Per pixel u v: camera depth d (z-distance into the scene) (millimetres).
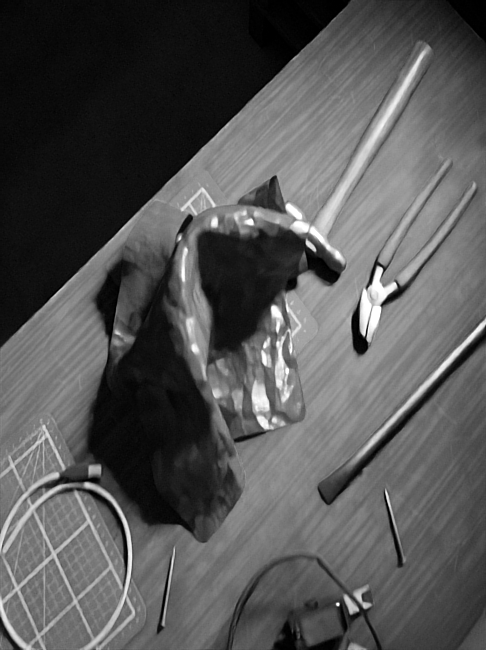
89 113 1753
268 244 630
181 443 631
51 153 1719
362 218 751
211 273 665
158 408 659
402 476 671
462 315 719
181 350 597
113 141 1730
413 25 824
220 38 1821
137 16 1840
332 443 680
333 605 579
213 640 628
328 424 686
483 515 661
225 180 763
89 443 679
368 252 739
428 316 719
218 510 654
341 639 598
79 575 640
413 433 684
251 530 656
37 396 692
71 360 703
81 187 1693
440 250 740
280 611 636
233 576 644
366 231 746
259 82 1783
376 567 647
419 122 786
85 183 1696
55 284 1619
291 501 664
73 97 1766
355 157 748
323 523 658
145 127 1742
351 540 654
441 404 692
